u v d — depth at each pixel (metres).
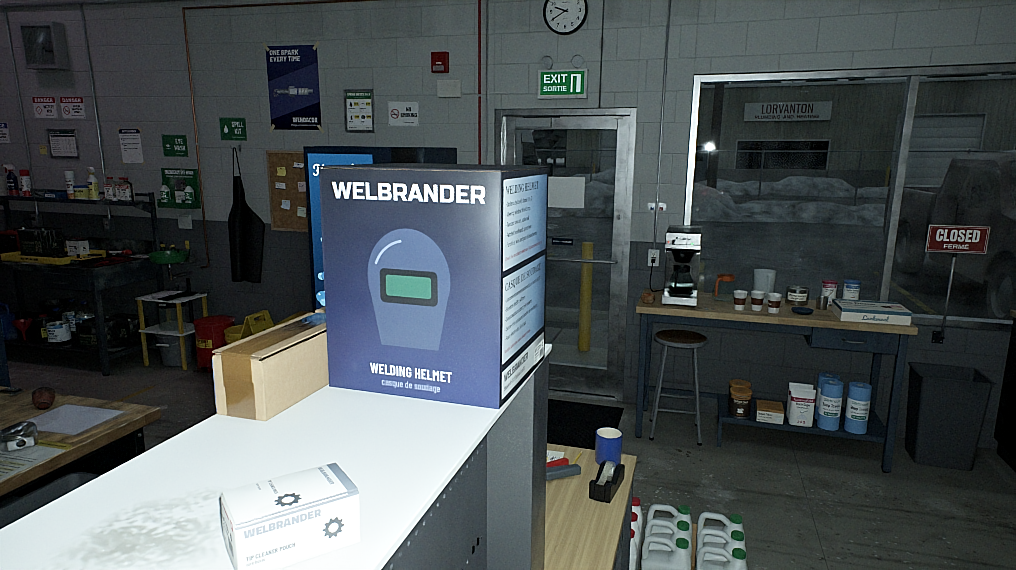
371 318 0.977
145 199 5.683
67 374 5.321
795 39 4.019
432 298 0.938
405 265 0.941
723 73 4.180
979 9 3.739
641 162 4.418
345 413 0.924
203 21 5.179
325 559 0.600
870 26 3.898
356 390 1.011
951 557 3.055
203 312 5.595
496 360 0.926
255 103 5.189
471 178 0.884
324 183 0.959
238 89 5.208
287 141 5.173
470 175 0.884
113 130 5.634
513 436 1.184
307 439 0.842
